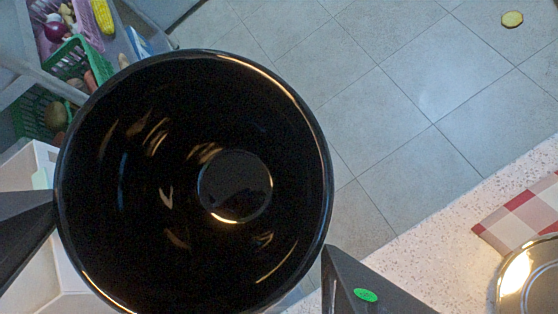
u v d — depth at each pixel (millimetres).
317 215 113
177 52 118
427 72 1231
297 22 1514
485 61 1169
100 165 132
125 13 1991
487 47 1182
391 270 310
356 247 1132
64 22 1202
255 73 117
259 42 1556
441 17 1277
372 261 318
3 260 99
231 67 119
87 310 489
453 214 306
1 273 100
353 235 1148
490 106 1119
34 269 628
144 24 1895
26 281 627
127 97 125
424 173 1128
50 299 593
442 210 310
